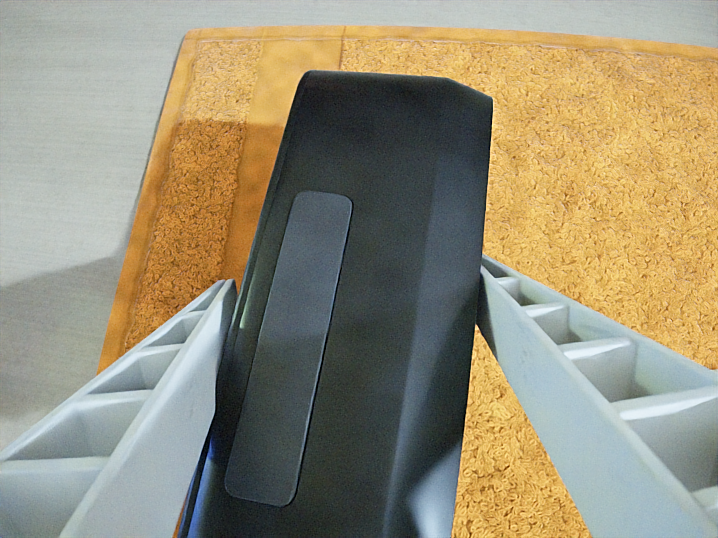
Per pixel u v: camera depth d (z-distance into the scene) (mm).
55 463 56
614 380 71
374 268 101
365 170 110
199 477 89
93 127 223
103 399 70
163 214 198
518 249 183
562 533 146
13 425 174
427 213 104
